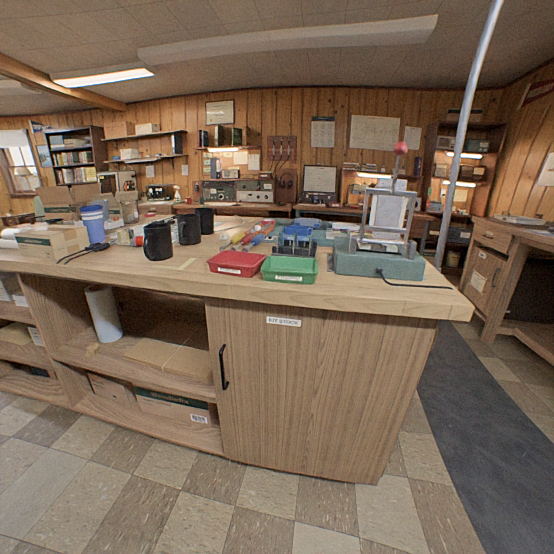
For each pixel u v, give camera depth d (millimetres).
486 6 1487
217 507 852
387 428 706
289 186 3278
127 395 1096
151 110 3482
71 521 807
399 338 596
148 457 1014
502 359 1599
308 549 748
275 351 681
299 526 802
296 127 3218
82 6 1524
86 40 1863
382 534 782
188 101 3344
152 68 2326
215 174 3423
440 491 895
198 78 2729
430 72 2316
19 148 4281
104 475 933
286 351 674
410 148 3010
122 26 1691
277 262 695
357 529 794
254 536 776
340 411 715
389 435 715
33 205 4571
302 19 1611
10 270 842
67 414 1181
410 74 2398
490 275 1803
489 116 2687
